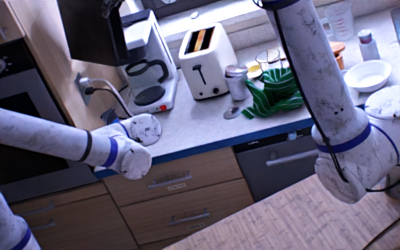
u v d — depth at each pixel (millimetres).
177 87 3047
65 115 2677
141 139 2292
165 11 3274
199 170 2738
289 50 1912
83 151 2058
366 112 2144
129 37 2818
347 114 1982
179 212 2848
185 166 2733
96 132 2259
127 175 2129
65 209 2878
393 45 2749
